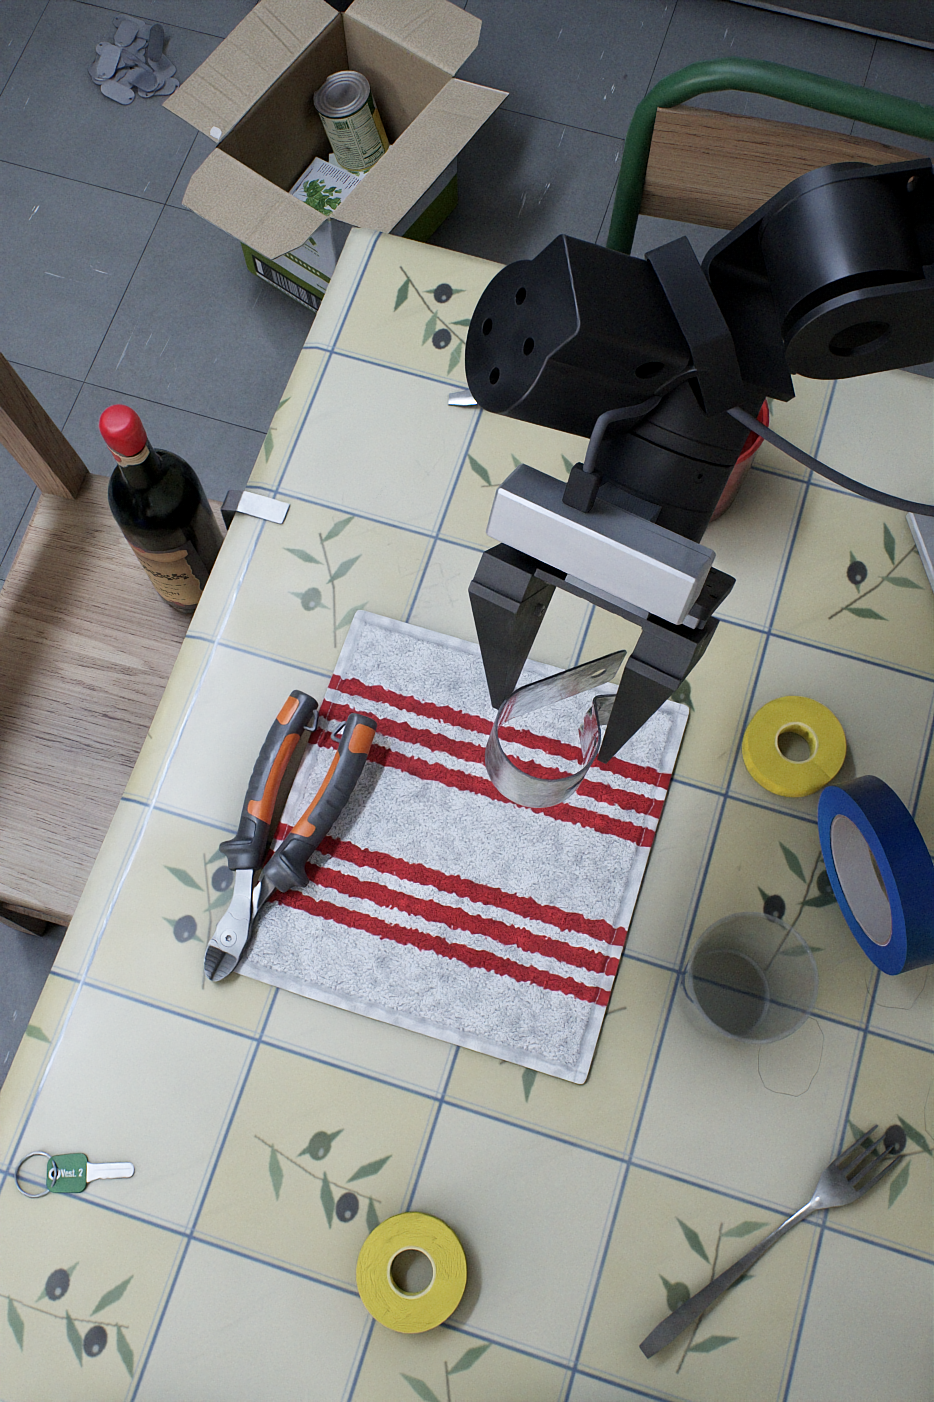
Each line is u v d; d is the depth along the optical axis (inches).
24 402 45.60
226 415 71.70
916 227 21.54
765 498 37.94
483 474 38.21
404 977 33.77
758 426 21.65
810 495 37.95
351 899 34.38
